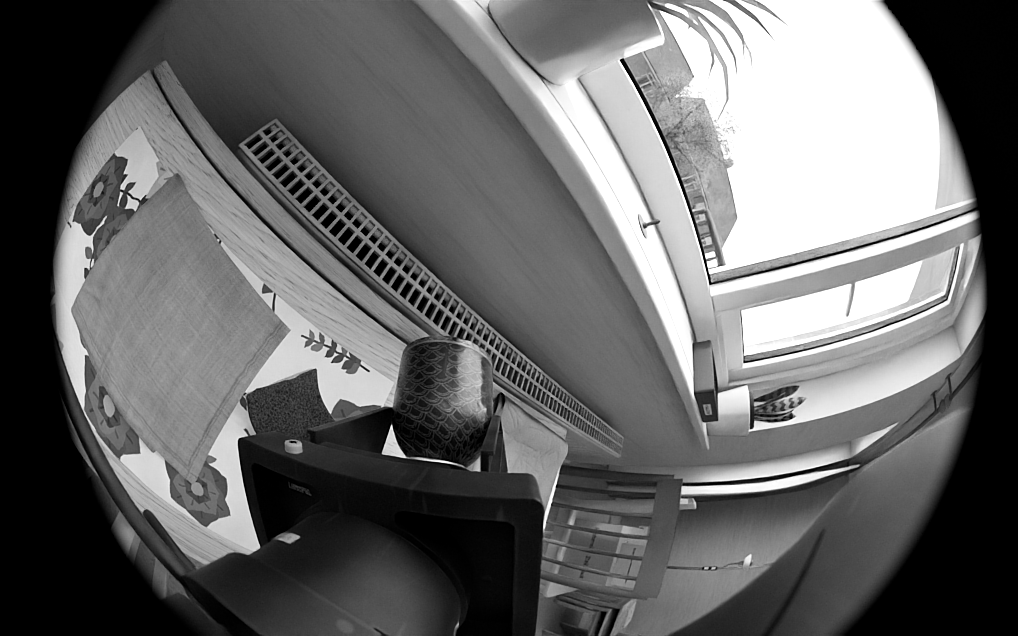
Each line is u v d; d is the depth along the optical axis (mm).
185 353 111
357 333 245
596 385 590
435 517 69
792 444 685
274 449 60
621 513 671
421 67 194
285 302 194
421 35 169
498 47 146
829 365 495
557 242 320
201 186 131
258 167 205
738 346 623
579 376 575
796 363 566
